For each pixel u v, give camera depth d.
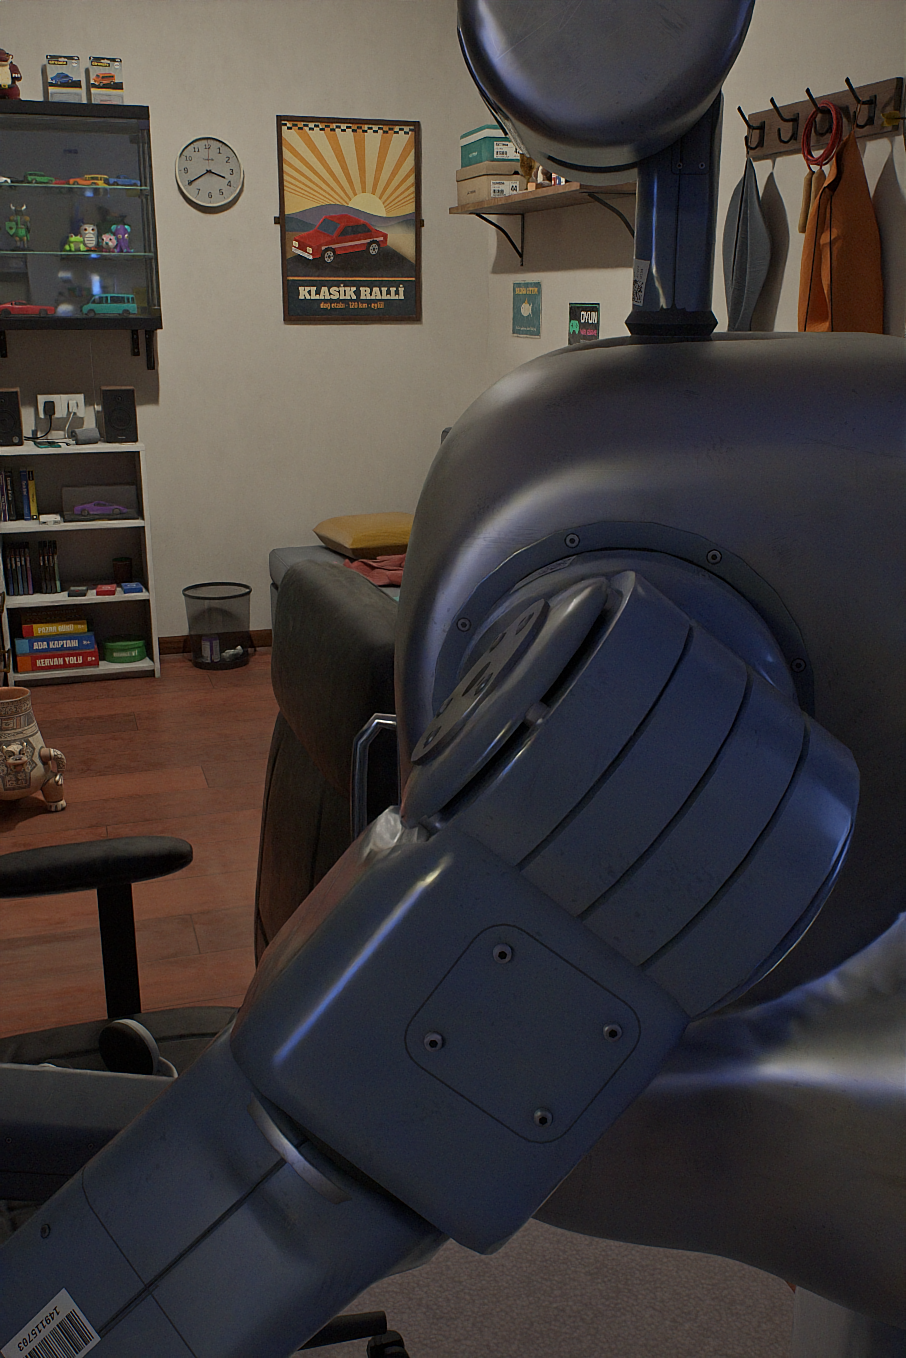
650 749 0.352
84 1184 0.405
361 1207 0.376
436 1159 0.370
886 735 0.490
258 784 3.663
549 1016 0.364
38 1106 0.867
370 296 4.843
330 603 1.298
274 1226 0.383
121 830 3.346
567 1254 1.862
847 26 2.703
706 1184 0.542
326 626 1.267
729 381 0.487
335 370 4.887
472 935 0.360
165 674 4.720
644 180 0.581
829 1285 0.541
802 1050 0.515
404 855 0.366
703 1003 0.365
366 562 4.319
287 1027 0.367
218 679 4.660
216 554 4.943
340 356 4.879
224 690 4.531
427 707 0.510
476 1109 0.368
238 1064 0.372
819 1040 0.514
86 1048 1.551
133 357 4.650
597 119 0.495
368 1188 0.381
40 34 4.276
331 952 0.367
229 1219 0.388
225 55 4.466
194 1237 0.390
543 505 0.480
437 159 4.786
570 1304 1.770
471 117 4.782
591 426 0.483
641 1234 0.570
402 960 0.361
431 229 4.851
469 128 4.790
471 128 4.793
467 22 0.492
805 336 0.618
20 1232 0.414
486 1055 0.366
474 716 0.371
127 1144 0.402
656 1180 0.545
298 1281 0.380
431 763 0.381
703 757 0.356
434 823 0.376
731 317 3.120
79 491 4.696
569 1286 1.802
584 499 0.478
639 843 0.351
